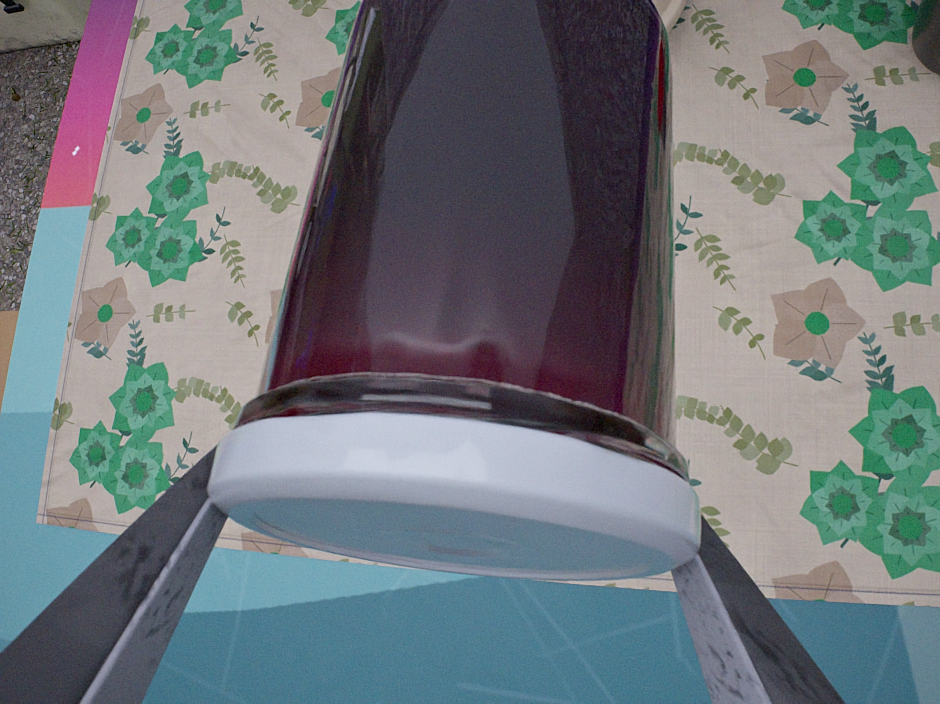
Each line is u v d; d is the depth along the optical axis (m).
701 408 0.521
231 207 0.642
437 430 0.085
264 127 0.653
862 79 0.547
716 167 0.556
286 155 0.641
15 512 0.625
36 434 0.637
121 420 0.619
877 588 0.471
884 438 0.490
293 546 0.562
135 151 0.680
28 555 0.613
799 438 0.502
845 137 0.540
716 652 0.108
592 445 0.090
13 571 0.613
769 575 0.487
